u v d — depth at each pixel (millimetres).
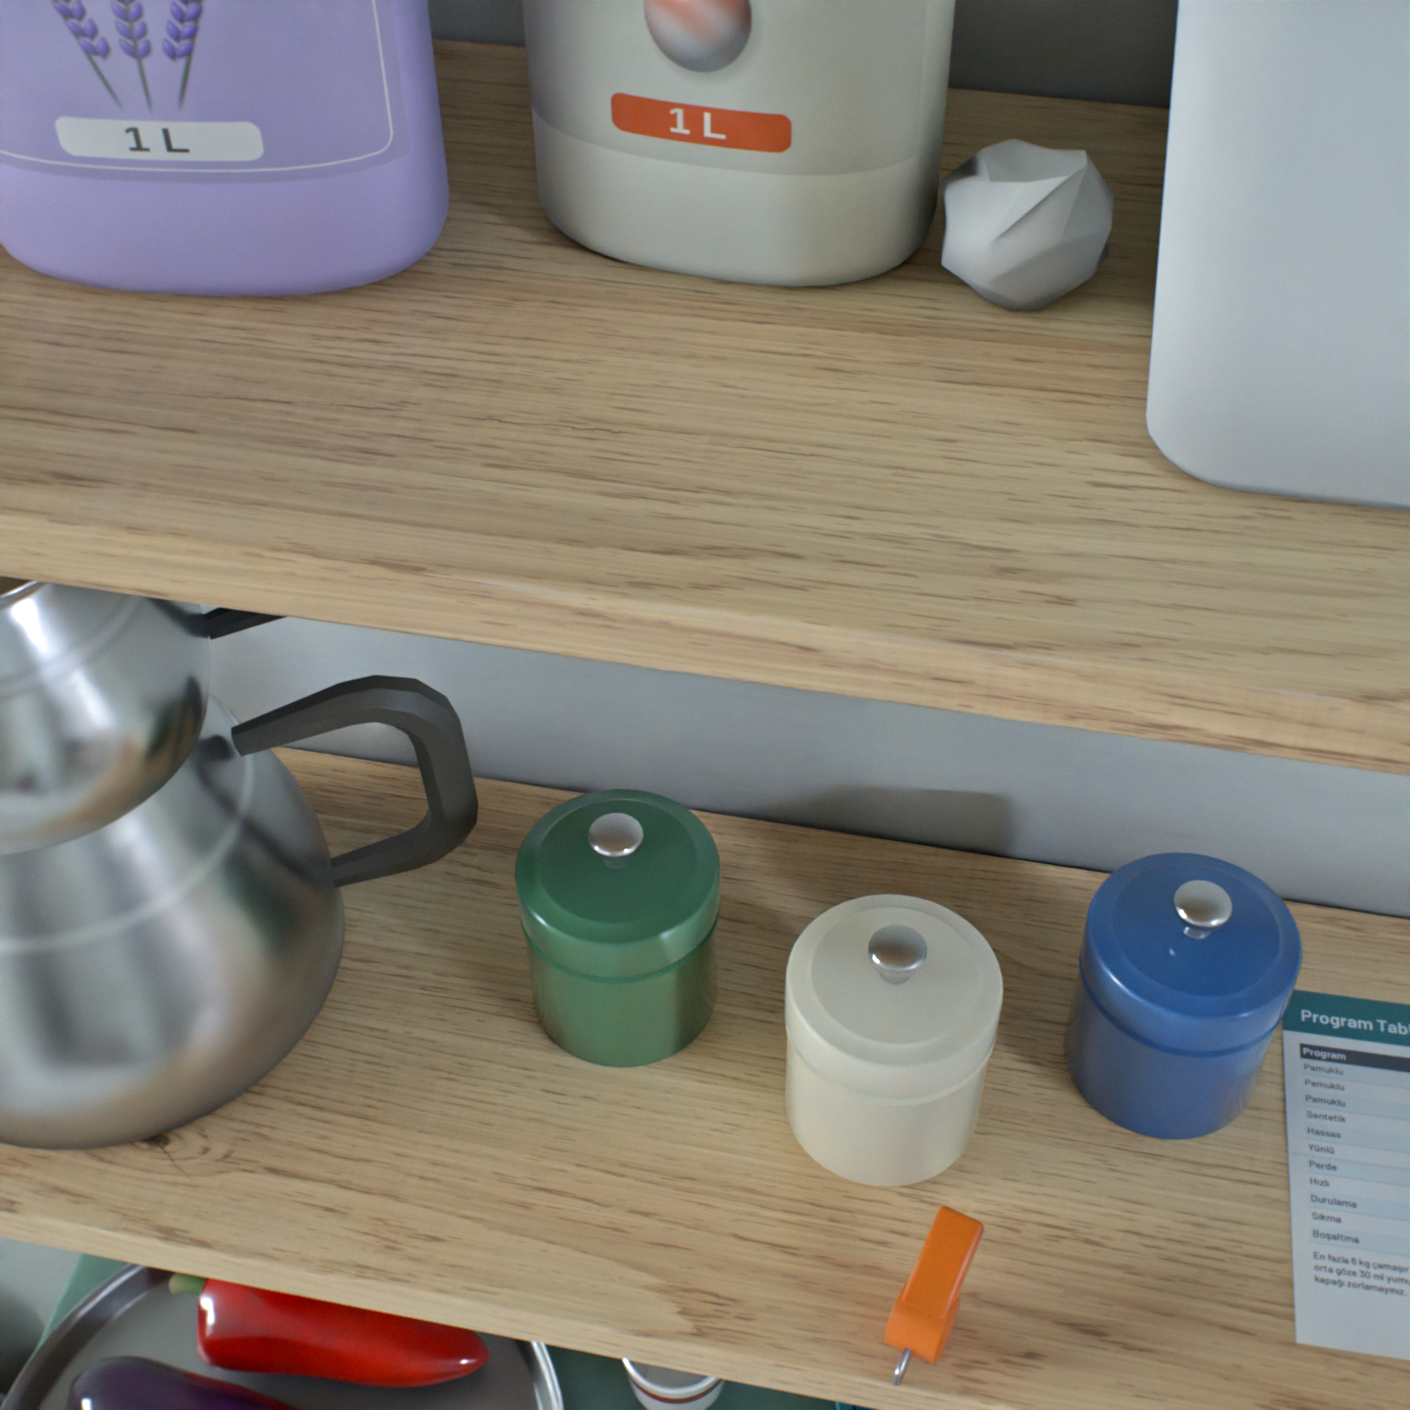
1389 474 417
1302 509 429
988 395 459
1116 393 459
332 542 423
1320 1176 694
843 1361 646
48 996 655
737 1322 655
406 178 474
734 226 475
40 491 435
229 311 485
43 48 439
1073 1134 706
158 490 435
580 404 457
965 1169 696
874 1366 645
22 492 435
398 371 467
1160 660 396
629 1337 654
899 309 484
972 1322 655
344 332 478
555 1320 657
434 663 793
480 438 448
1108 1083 697
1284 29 344
